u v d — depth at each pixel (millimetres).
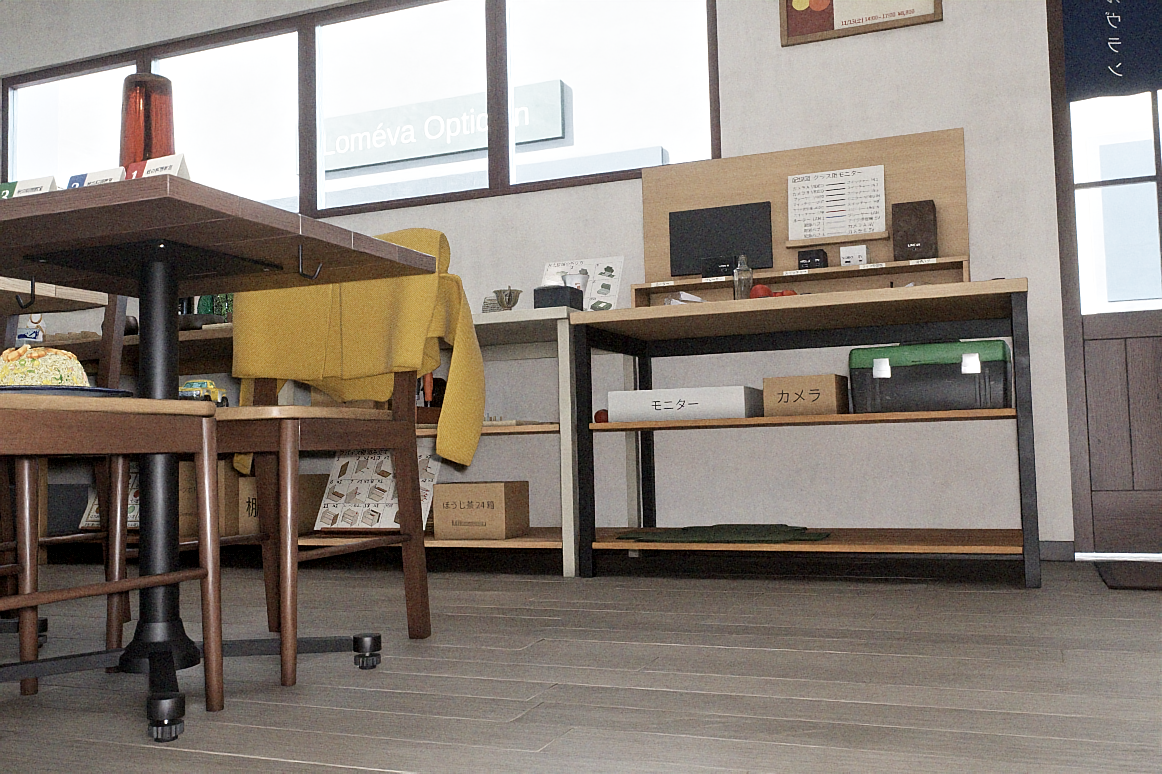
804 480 3444
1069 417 3276
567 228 3799
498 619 2337
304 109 4291
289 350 2220
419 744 1344
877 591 2617
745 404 2961
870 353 2858
